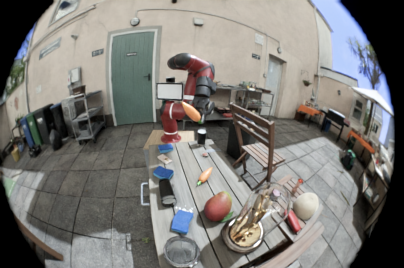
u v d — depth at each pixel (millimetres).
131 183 1269
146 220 918
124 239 705
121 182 1254
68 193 881
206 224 469
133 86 2326
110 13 1259
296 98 3848
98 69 1860
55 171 1064
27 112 1079
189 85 968
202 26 2054
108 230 727
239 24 2160
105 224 768
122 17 1442
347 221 482
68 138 1921
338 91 2724
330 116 2845
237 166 1662
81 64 1618
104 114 2364
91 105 2152
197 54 2377
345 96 2479
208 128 2687
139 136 2217
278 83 3576
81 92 1435
